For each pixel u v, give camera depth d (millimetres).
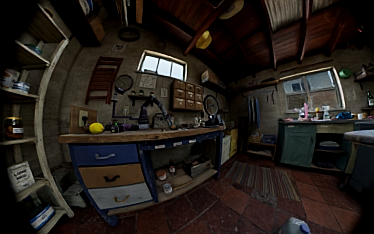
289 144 534
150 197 295
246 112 1686
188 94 998
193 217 300
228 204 388
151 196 301
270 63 830
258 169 764
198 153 1198
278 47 447
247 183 584
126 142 288
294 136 480
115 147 234
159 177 594
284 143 606
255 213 208
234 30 572
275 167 632
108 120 497
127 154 272
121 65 532
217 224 219
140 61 704
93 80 313
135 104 715
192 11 395
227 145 1210
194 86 1079
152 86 832
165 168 859
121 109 603
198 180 648
